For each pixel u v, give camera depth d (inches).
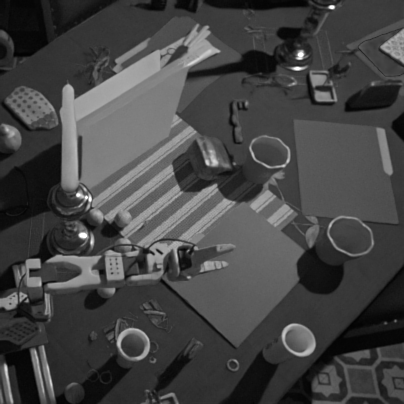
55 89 50.04
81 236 40.86
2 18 85.90
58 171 45.54
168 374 37.16
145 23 54.36
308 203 43.91
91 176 42.67
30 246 42.08
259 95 49.68
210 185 44.72
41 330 37.28
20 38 87.88
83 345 38.24
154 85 38.53
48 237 42.26
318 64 51.59
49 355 37.89
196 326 38.92
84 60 51.85
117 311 39.48
